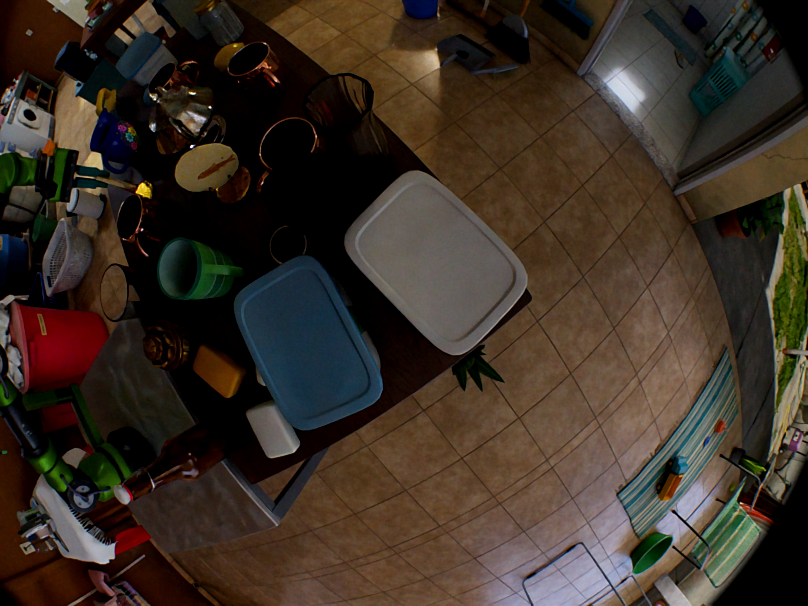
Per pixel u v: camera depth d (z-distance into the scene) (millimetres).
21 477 656
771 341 602
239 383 436
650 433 896
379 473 1140
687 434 811
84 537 429
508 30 1048
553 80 1140
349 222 374
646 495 823
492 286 304
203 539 449
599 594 716
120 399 511
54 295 1498
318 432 424
